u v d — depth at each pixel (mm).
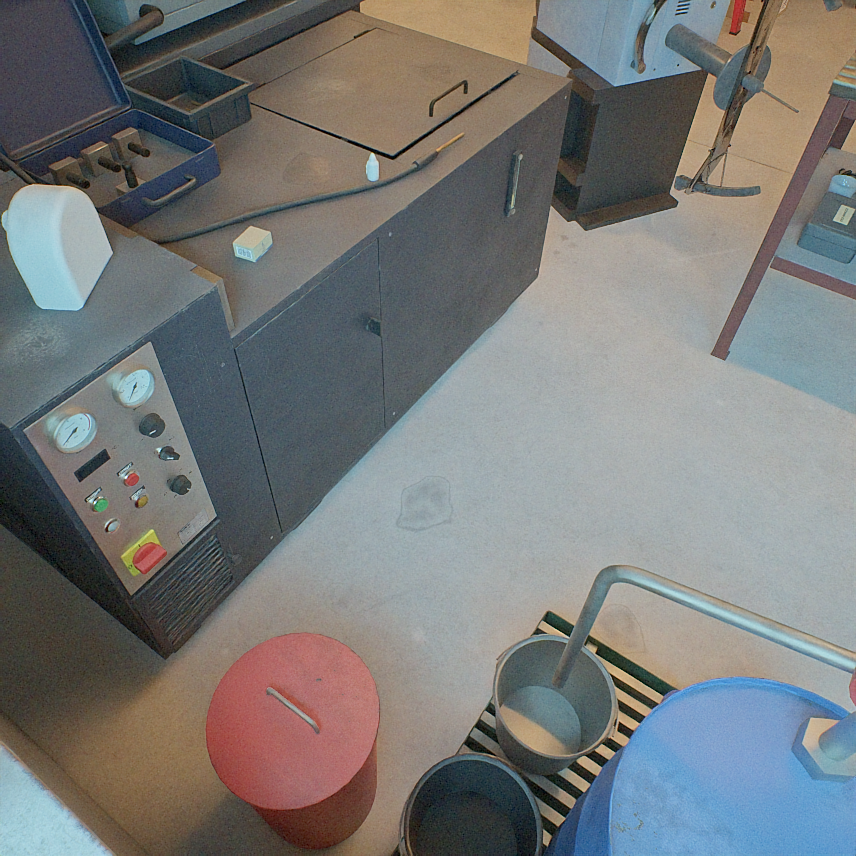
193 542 1356
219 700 1092
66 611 1625
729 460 1965
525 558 1747
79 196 1010
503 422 2032
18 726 1440
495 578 1709
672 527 1818
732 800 808
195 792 1389
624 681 1465
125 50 1818
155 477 1173
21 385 943
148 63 1694
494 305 2124
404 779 1415
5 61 1357
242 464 1378
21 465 1011
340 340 1472
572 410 2070
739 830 788
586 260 2541
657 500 1871
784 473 1941
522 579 1710
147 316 1038
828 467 1959
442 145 1584
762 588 1712
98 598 1476
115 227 1193
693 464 1953
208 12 1828
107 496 1098
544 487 1888
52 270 987
